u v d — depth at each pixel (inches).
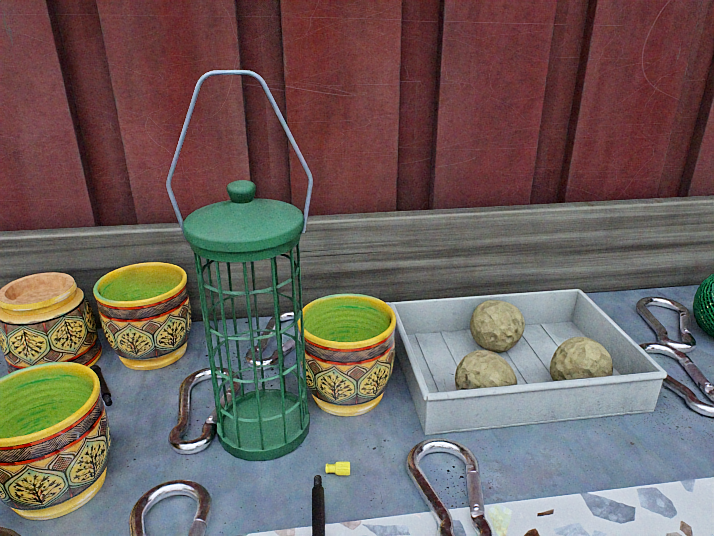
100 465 16.84
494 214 26.16
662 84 25.71
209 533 16.08
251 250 15.15
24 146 22.92
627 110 26.01
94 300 25.14
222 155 24.28
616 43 24.60
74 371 17.62
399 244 26.12
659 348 23.87
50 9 21.22
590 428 19.96
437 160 25.78
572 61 25.43
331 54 23.15
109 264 24.52
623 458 18.68
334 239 25.54
